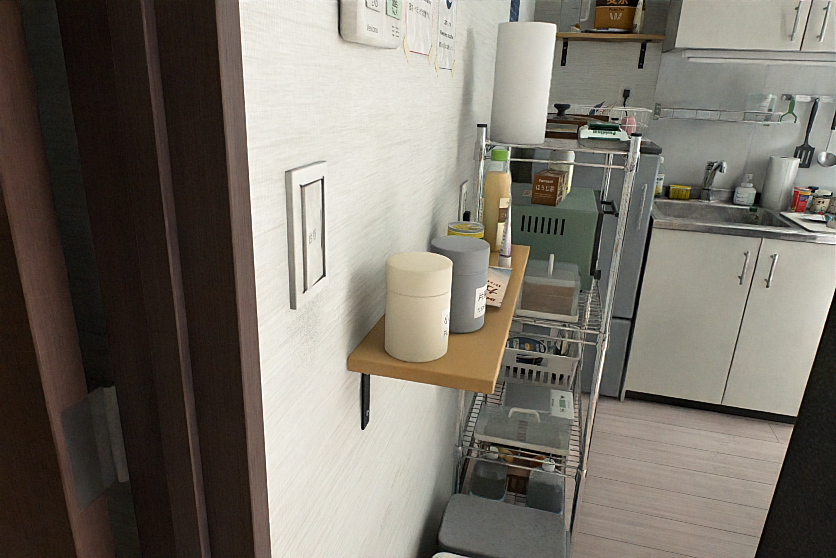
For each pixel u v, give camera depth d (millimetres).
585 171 2213
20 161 351
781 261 2151
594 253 1363
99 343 518
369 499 810
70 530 428
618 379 2442
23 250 359
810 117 2452
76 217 480
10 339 380
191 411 419
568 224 1355
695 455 2169
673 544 1738
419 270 599
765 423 2401
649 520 1831
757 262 2174
